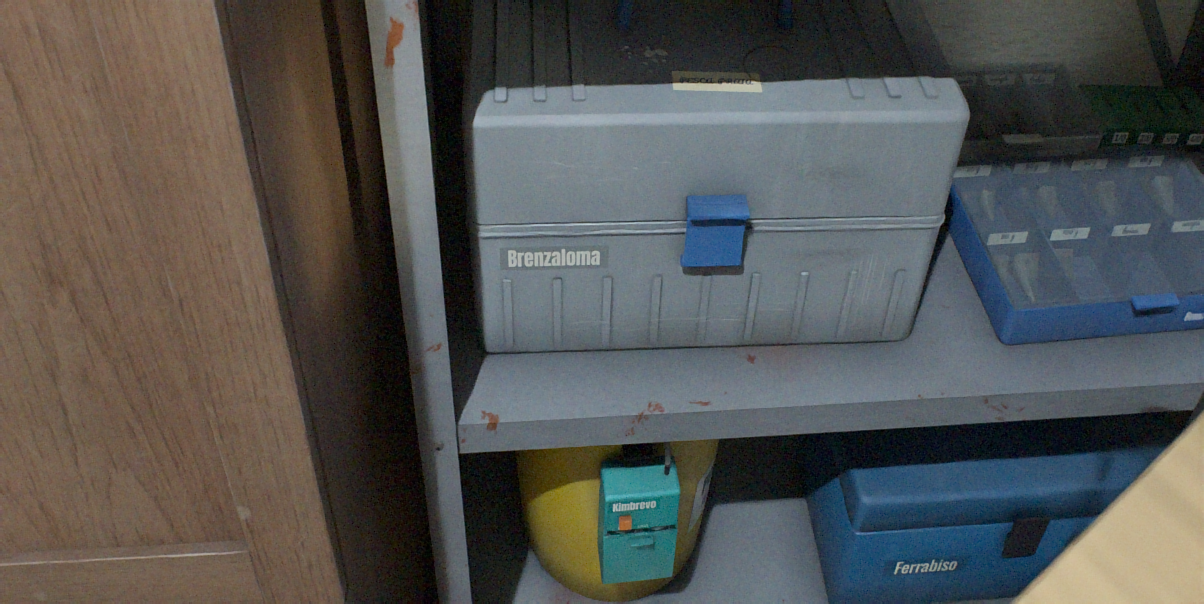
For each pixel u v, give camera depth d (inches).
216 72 17.43
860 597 44.63
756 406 33.03
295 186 22.35
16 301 20.40
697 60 30.88
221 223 19.32
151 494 24.21
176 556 25.21
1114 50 44.60
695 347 34.61
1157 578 11.73
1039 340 34.99
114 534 24.98
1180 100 43.22
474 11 32.33
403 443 40.74
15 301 20.40
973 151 40.56
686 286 32.76
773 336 34.33
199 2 16.65
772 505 48.80
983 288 36.03
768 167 30.16
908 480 41.32
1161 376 34.32
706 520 48.17
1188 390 34.38
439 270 28.22
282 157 21.18
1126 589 11.63
